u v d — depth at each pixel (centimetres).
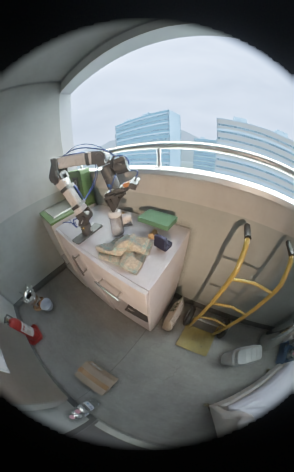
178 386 43.7
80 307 107.2
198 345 72.5
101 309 107.7
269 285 49.6
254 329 67.9
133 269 46.2
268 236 41.8
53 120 70.6
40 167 86.8
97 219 81.8
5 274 74.6
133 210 87.2
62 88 47.2
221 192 48.4
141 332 89.2
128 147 67.5
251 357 33.8
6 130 34.2
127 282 42.3
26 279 100.4
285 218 32.3
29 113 43.5
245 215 46.0
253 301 62.1
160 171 59.6
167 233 65.0
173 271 63.2
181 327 90.2
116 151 74.2
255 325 69.2
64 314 97.6
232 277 41.8
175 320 76.4
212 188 50.1
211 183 49.2
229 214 51.0
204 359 60.7
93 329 89.2
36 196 94.9
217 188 48.7
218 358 57.8
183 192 59.9
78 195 56.4
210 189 50.9
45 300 101.5
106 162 43.3
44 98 44.0
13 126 38.3
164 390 42.0
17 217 81.9
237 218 49.3
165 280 54.4
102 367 59.2
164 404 29.5
